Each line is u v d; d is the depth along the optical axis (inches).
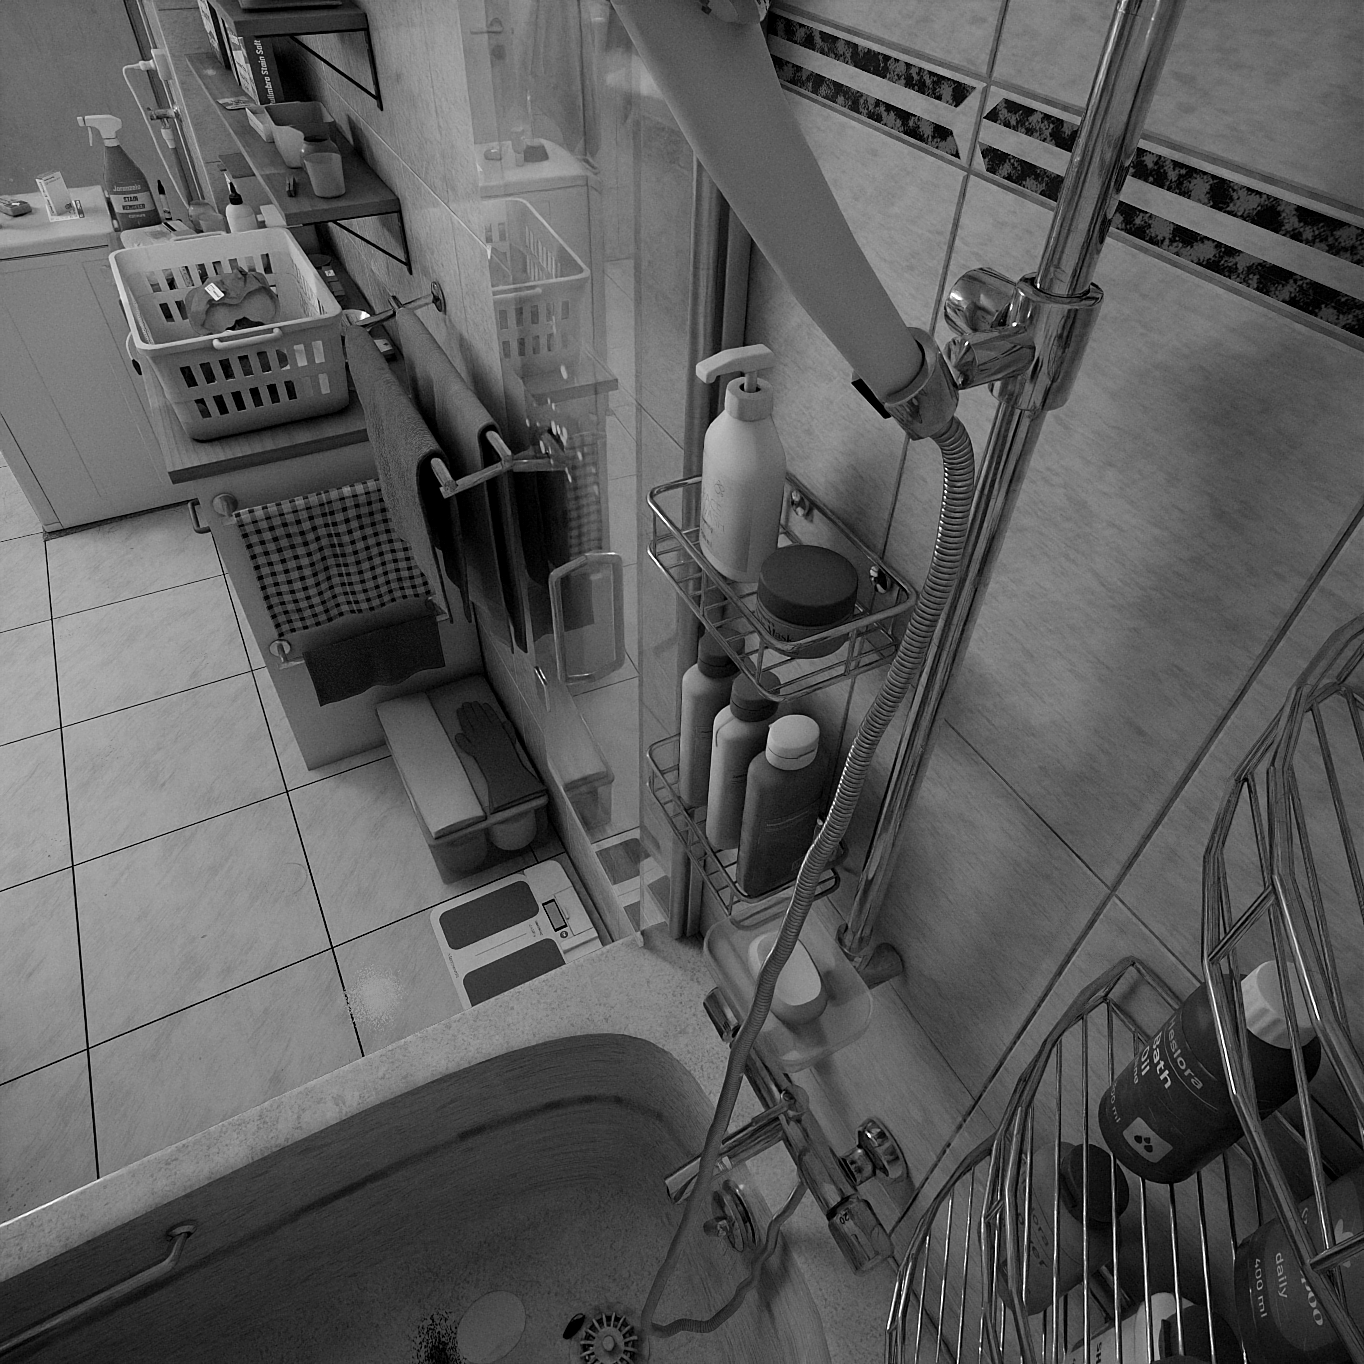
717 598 35.81
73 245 97.10
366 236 76.40
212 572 110.22
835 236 11.90
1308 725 16.24
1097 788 21.31
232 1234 47.64
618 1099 53.99
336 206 60.99
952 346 15.19
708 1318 53.82
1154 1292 25.55
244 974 74.70
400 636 80.50
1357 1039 17.37
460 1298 55.16
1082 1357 25.18
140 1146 65.50
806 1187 41.20
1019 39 17.03
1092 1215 22.54
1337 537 14.80
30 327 99.99
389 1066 48.07
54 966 74.80
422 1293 55.27
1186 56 14.53
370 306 85.03
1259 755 13.23
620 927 73.50
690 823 33.61
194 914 78.37
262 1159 45.18
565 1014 50.27
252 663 99.63
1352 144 12.94
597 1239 57.44
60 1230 42.52
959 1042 30.79
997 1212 18.76
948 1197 35.36
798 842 31.99
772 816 30.11
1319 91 13.10
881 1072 37.22
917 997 32.43
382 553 74.44
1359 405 13.90
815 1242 42.92
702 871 34.37
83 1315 45.55
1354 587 14.80
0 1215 62.31
